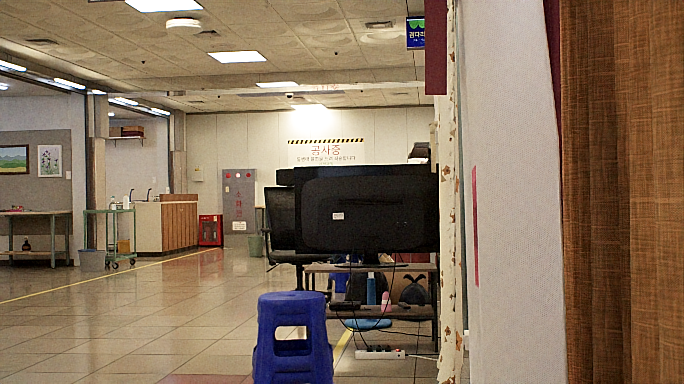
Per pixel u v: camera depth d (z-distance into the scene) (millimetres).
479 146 634
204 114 13482
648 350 632
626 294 699
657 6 564
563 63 974
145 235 11181
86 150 9811
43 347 4406
